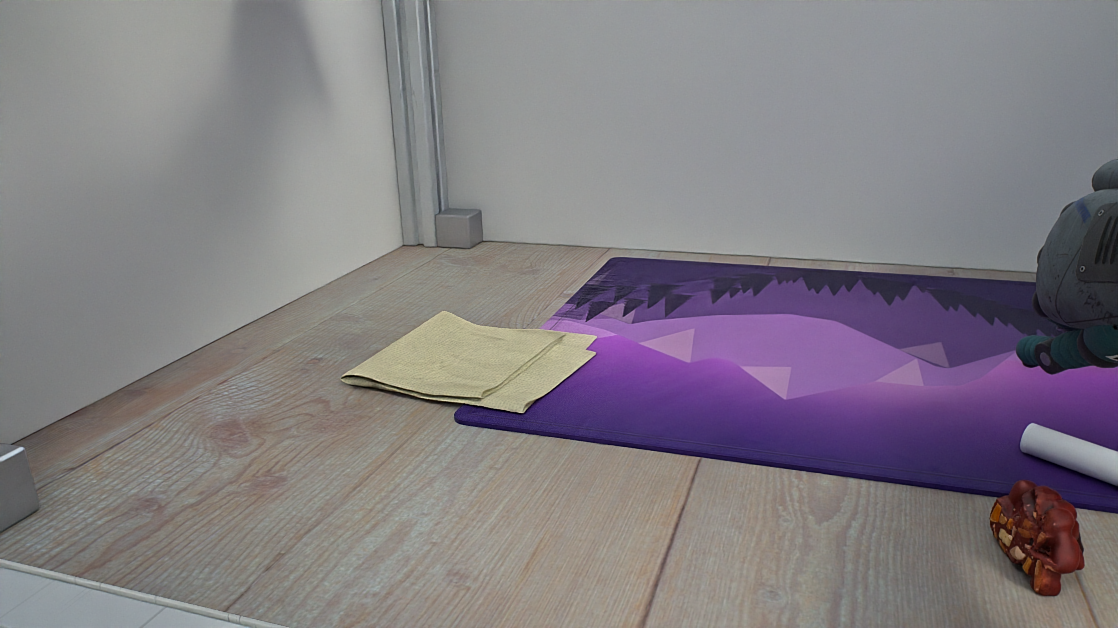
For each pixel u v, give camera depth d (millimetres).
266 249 692
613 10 795
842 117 760
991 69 709
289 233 719
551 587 350
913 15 715
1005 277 738
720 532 384
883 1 719
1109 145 699
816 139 773
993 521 370
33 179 487
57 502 425
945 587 342
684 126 809
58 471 456
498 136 875
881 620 325
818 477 427
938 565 356
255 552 379
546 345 592
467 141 888
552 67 832
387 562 369
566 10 810
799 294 700
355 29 789
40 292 498
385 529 394
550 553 372
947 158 742
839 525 386
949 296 683
